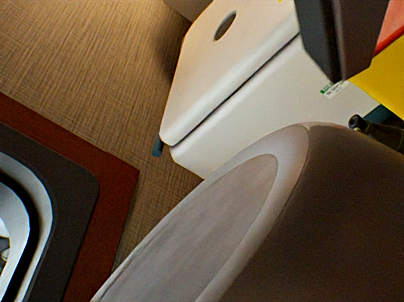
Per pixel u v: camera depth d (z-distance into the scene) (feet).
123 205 2.590
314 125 0.551
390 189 0.453
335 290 0.373
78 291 2.195
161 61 3.456
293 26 2.125
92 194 2.491
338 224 0.403
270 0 2.372
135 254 0.685
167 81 3.383
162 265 0.555
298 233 0.395
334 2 0.262
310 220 0.403
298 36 2.171
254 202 0.486
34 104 2.596
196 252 0.501
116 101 2.981
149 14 3.660
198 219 0.590
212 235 0.505
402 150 2.029
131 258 0.684
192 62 2.770
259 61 2.229
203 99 2.370
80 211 2.398
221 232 0.491
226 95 2.336
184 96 2.565
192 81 2.597
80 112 2.762
